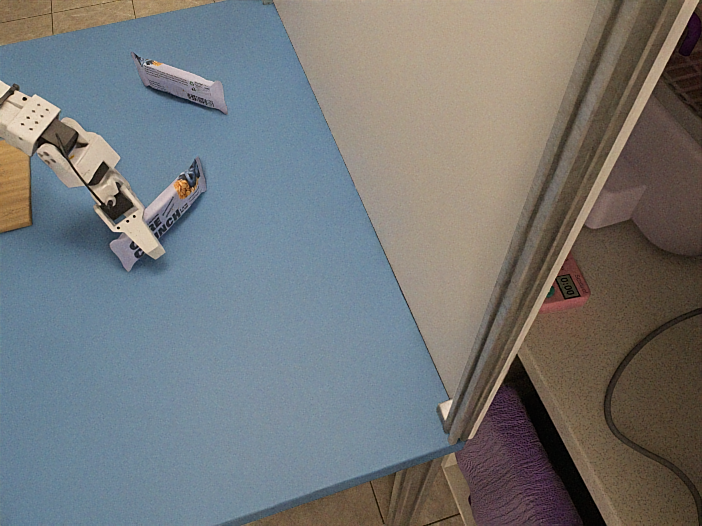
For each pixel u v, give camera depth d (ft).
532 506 1.984
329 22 2.251
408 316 2.234
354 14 1.903
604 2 0.686
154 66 2.824
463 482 4.192
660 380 1.930
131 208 2.373
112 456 1.962
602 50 0.734
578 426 1.851
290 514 4.430
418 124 1.601
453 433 1.869
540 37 0.942
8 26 7.967
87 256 2.422
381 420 2.011
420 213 1.799
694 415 1.862
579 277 2.077
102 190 2.153
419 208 1.795
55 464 1.952
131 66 3.103
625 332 2.029
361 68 1.995
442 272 1.748
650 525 1.687
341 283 2.322
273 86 2.989
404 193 1.905
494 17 1.063
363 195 2.494
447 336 1.874
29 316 2.269
